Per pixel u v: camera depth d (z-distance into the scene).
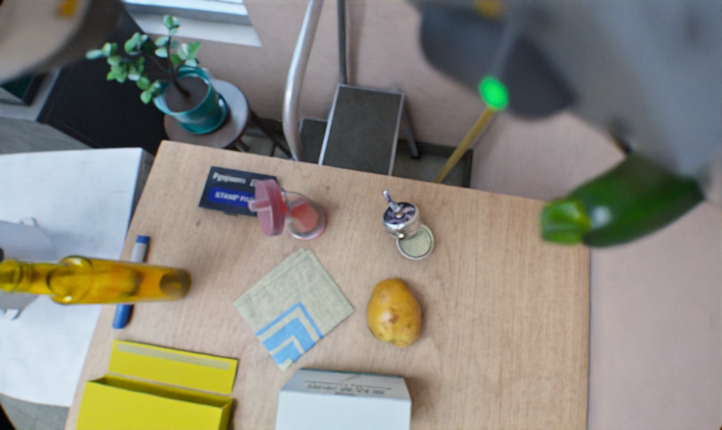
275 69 1.047
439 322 0.458
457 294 0.467
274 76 1.086
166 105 0.849
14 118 0.714
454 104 1.060
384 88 1.043
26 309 0.547
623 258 0.414
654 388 0.332
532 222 0.493
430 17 0.107
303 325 0.456
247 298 0.467
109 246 0.574
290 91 0.452
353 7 0.761
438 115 1.139
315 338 0.448
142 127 1.029
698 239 0.314
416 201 0.506
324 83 1.074
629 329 0.384
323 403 0.340
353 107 0.970
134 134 1.002
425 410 0.429
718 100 0.064
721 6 0.051
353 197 0.509
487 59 0.080
